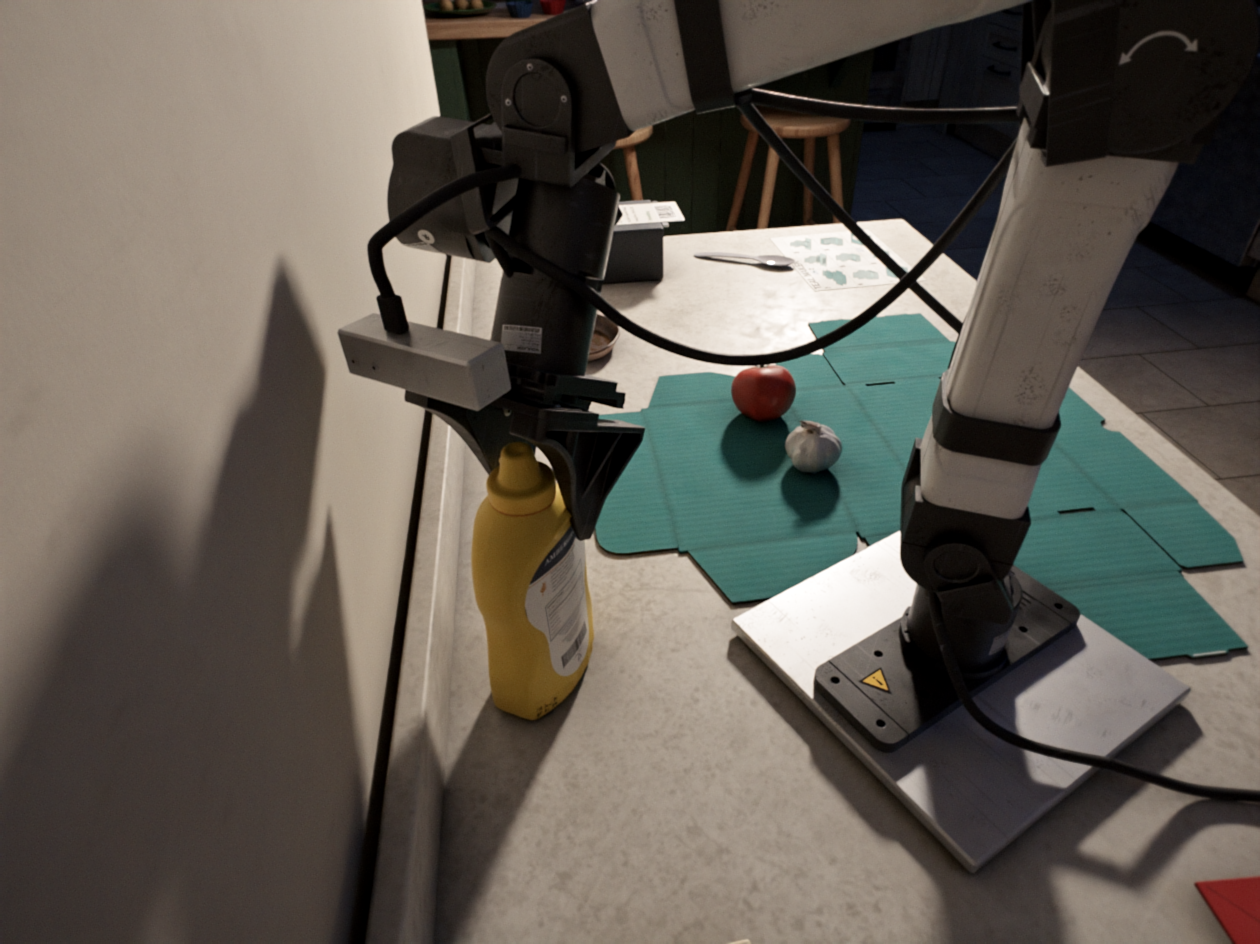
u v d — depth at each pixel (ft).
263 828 0.945
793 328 3.242
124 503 0.714
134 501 0.731
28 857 0.555
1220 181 9.001
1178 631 1.917
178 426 0.830
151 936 0.694
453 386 1.193
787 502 2.330
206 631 0.847
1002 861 1.492
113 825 0.654
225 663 0.885
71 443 0.646
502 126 1.261
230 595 0.914
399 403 2.036
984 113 1.312
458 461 2.380
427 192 1.420
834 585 2.006
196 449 0.865
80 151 0.705
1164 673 1.775
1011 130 12.712
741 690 1.808
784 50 1.144
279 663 1.043
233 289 1.015
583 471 1.544
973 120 1.321
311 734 1.139
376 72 2.204
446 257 3.434
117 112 0.776
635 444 1.583
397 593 1.790
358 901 1.287
